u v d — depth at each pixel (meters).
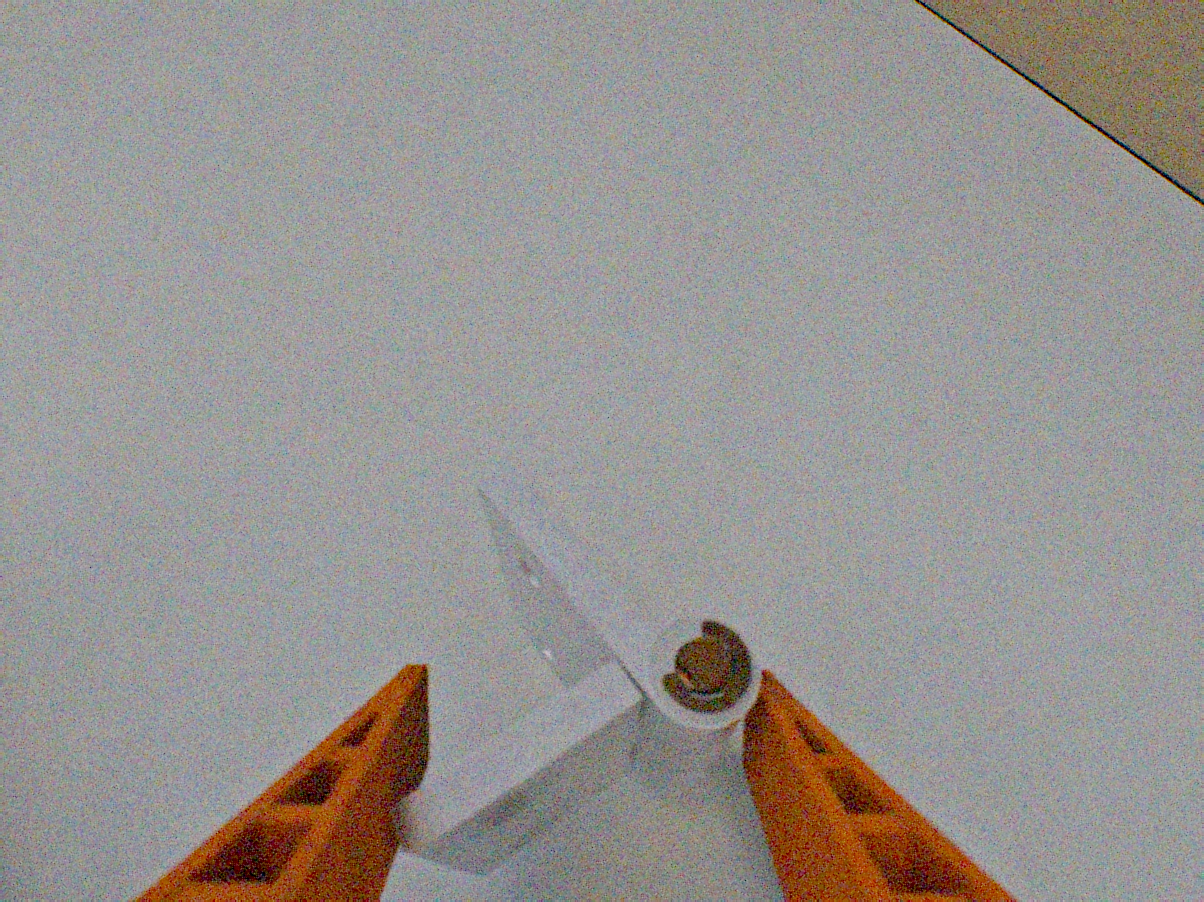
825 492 0.269
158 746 0.225
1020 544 0.260
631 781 0.221
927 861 0.086
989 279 0.321
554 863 0.211
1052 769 0.224
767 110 0.376
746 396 0.290
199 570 0.253
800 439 0.280
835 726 0.229
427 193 0.345
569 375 0.294
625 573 0.254
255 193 0.344
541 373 0.295
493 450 0.277
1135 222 0.339
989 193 0.347
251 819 0.088
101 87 0.381
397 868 0.210
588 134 0.366
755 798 0.126
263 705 0.231
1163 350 0.303
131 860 0.210
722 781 0.221
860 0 0.426
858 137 0.366
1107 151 0.363
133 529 0.260
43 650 0.239
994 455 0.278
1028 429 0.283
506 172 0.352
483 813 0.113
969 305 0.314
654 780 0.164
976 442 0.280
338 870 0.087
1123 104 0.357
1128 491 0.271
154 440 0.278
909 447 0.279
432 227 0.334
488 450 0.277
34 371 0.293
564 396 0.289
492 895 0.207
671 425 0.283
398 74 0.389
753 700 0.116
